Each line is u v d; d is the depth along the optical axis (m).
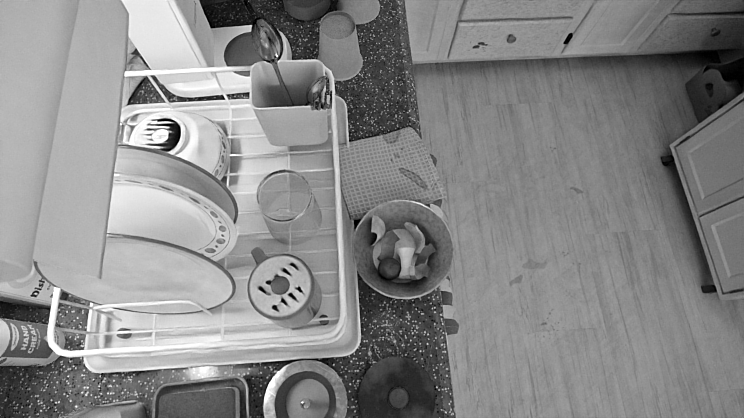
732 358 1.506
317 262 0.648
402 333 0.622
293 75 0.624
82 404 0.581
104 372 0.579
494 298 1.555
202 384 0.583
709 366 1.495
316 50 0.778
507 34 1.602
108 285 0.538
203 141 0.629
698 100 1.783
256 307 0.507
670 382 1.475
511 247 1.618
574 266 1.600
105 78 0.388
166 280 0.532
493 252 1.610
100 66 0.380
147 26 0.601
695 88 1.806
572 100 1.835
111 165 0.393
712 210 1.518
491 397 1.447
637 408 1.446
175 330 0.611
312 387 0.595
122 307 0.570
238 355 0.602
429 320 0.629
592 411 1.440
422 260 0.645
